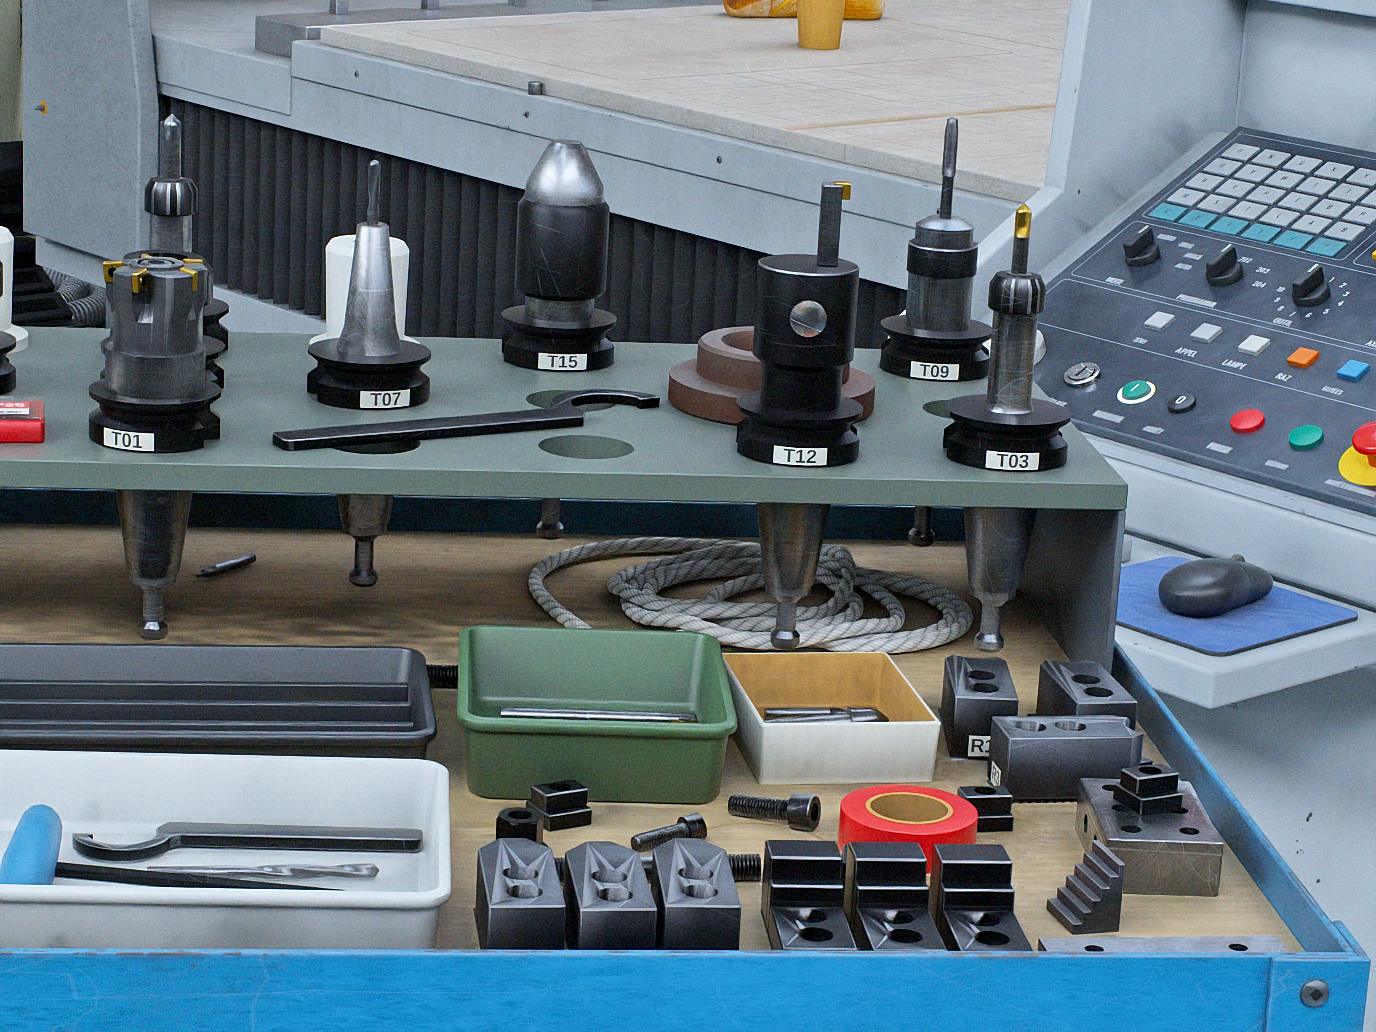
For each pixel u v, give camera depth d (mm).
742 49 4946
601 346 1781
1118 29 2991
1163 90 3053
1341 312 2773
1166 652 2425
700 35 5079
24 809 1395
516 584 1784
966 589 1820
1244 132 3069
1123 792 1427
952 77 4772
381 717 1519
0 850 1370
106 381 1576
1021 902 1381
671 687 1588
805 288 1585
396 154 4811
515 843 1328
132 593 1731
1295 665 2451
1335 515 2572
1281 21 3078
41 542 1812
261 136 5084
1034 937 1345
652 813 1459
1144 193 3060
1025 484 1600
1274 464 2623
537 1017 1261
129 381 1563
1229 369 2753
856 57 4928
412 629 1695
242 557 1783
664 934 1278
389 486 1564
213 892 1255
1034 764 1492
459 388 1723
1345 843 2744
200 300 1574
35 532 1830
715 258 4374
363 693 1544
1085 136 2995
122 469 1547
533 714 1549
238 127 5148
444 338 1835
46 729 1471
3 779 1391
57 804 1395
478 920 1312
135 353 1562
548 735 1454
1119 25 2990
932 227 1792
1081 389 2795
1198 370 2765
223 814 1402
